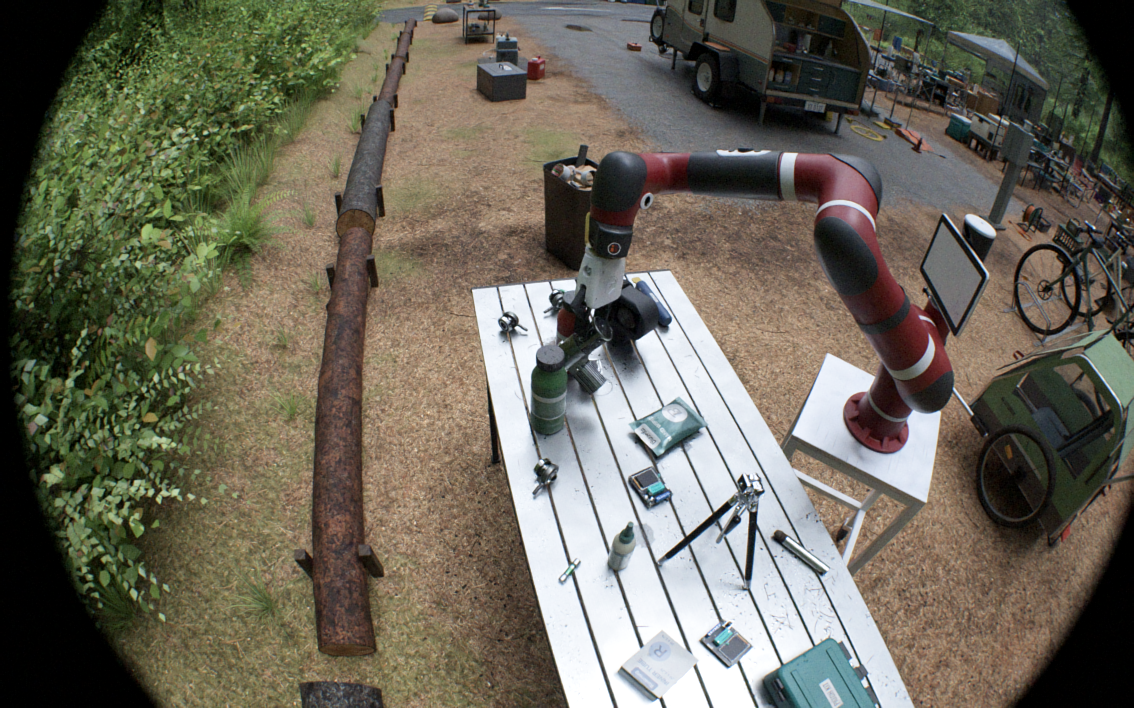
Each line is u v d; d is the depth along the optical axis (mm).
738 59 5231
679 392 1224
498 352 1278
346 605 1227
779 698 632
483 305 1409
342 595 1244
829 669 648
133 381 1136
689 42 6187
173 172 2380
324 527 1403
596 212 940
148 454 1369
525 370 1240
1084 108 12627
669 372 1272
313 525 1436
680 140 4616
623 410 1170
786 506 990
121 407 1107
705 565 885
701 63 5646
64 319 1162
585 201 2552
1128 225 4194
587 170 2729
